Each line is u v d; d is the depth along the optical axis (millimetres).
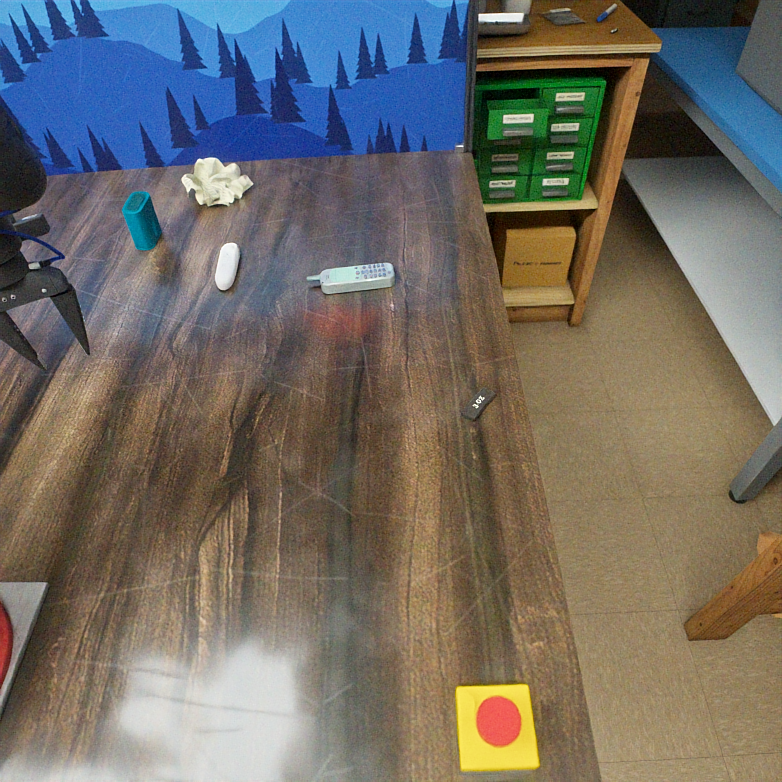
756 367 1448
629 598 1302
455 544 664
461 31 1131
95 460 771
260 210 1186
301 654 589
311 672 577
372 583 638
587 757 513
